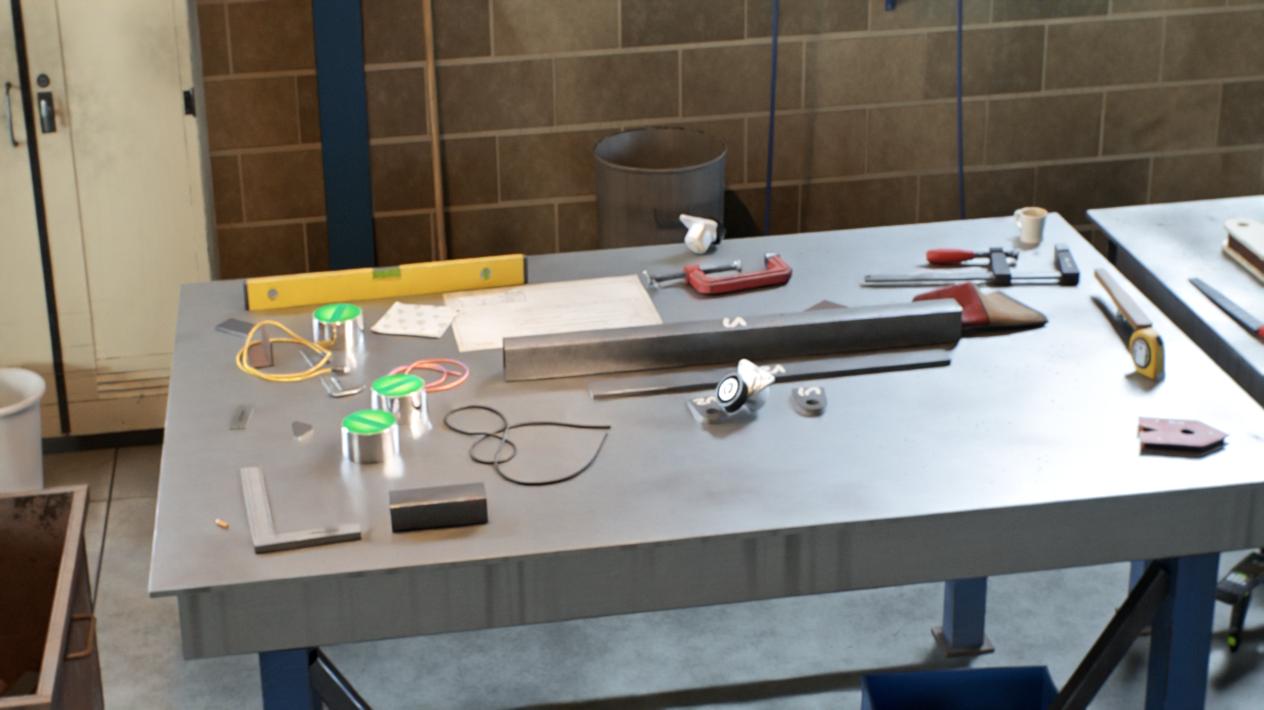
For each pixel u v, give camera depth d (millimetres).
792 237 4428
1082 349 3846
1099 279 4055
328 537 3232
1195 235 4376
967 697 4241
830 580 3337
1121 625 3482
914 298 4053
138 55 5416
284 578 3142
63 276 5588
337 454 3524
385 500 3365
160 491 3415
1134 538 3398
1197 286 4099
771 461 3457
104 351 5685
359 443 3475
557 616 3283
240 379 3822
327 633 3231
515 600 3262
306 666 3246
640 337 3786
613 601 3289
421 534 3256
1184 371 3744
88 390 5713
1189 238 4360
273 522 3305
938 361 3790
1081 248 4323
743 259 4316
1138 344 3723
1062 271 4140
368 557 3192
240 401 3732
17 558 4150
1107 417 3578
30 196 5498
